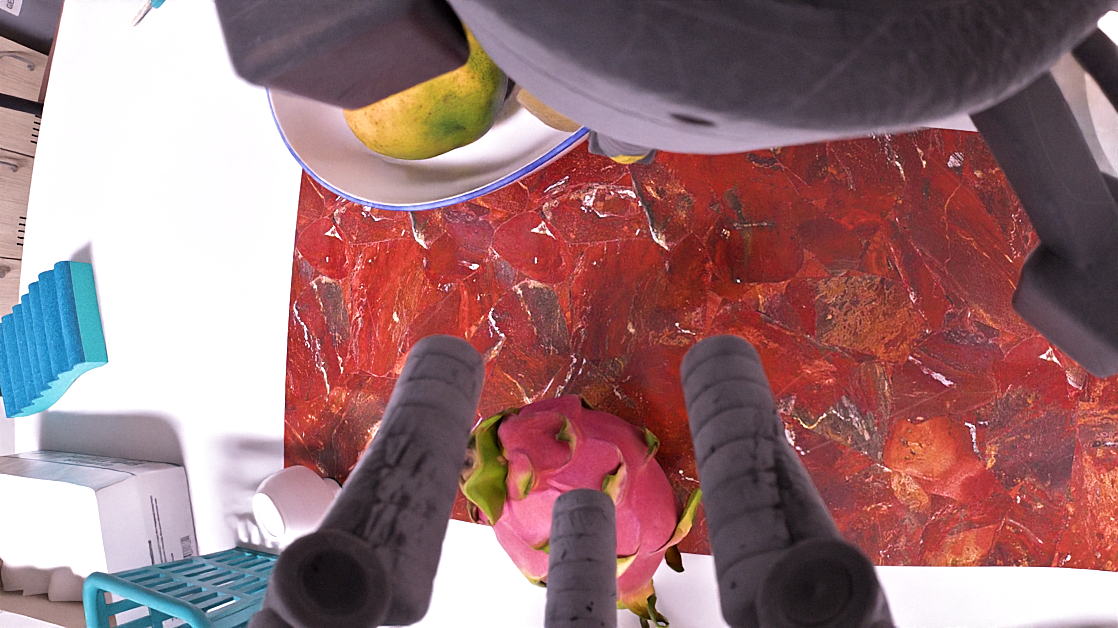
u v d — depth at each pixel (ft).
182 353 1.204
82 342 1.230
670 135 0.215
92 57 1.407
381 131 0.798
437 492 0.256
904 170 0.815
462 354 0.325
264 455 1.124
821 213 0.851
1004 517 0.745
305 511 0.899
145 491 1.068
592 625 0.328
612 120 0.223
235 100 1.193
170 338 1.218
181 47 1.271
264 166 1.153
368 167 0.958
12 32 4.467
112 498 0.996
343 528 0.226
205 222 1.198
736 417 0.272
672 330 0.908
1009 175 0.226
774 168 0.873
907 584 0.788
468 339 1.001
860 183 0.834
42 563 1.207
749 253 0.880
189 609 0.717
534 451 0.649
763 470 0.246
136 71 1.325
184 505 1.166
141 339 1.252
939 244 0.797
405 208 0.823
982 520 0.756
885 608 0.181
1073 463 0.716
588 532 0.380
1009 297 0.760
